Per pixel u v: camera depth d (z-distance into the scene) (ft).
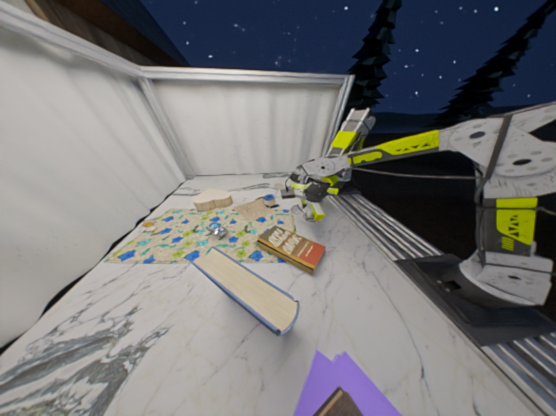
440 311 0.999
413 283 1.167
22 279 0.976
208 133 2.839
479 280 0.873
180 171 3.002
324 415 0.543
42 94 1.139
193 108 2.513
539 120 0.489
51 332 0.922
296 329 0.941
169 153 2.698
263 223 1.878
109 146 1.602
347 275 1.269
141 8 3.965
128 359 0.821
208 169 3.389
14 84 0.998
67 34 1.187
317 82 2.318
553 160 0.508
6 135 0.946
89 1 1.831
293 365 0.803
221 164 3.367
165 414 0.669
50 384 0.742
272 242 1.414
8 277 0.925
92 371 0.781
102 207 1.479
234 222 1.894
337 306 1.058
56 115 1.194
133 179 1.891
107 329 0.937
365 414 0.590
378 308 1.048
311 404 0.611
